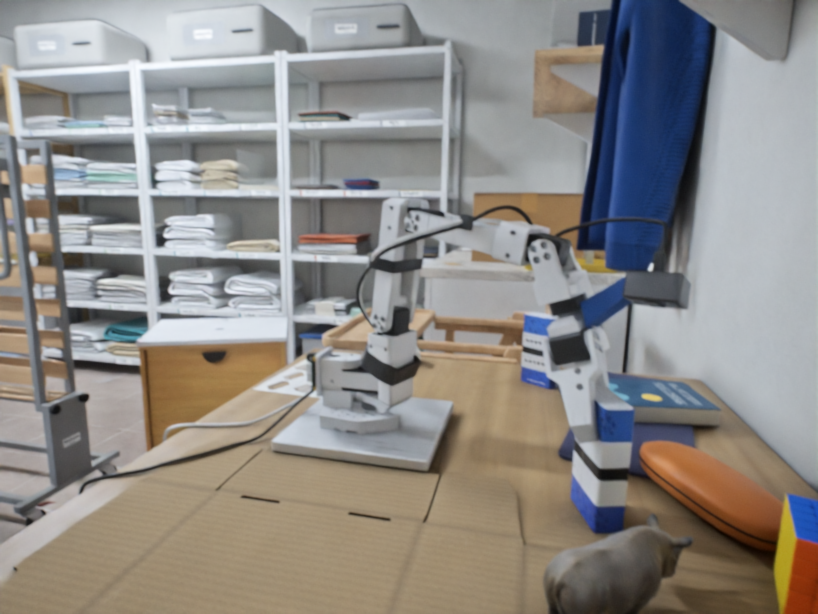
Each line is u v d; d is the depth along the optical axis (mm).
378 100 3059
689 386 787
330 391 608
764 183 658
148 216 3043
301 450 547
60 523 429
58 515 440
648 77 898
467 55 2900
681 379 833
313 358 603
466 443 590
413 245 563
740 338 704
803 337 546
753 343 664
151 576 364
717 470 455
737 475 447
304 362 894
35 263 3321
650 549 321
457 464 540
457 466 536
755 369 654
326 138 3085
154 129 2934
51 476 1774
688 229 960
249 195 2871
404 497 470
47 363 1841
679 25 904
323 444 546
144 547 396
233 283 3046
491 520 437
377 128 2689
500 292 1489
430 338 1563
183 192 2964
